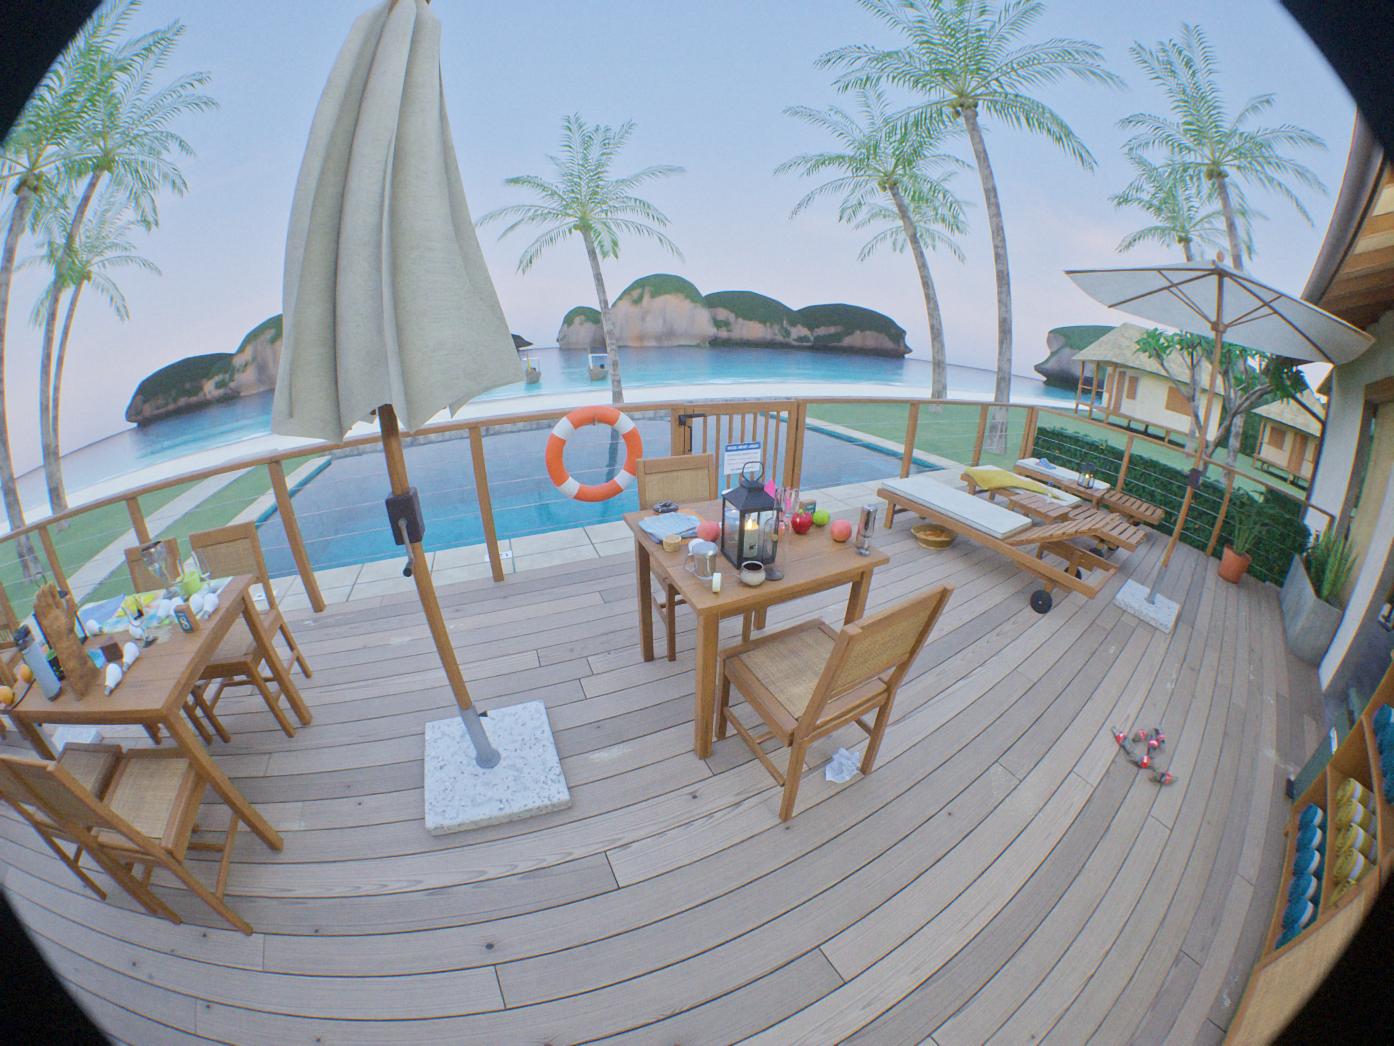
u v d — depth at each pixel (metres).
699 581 1.313
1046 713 1.539
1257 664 1.314
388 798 1.188
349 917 0.732
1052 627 2.133
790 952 0.827
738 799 1.348
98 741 0.706
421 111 0.595
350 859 0.920
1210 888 0.465
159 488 1.417
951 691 1.771
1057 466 4.459
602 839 1.186
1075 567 2.434
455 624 2.234
